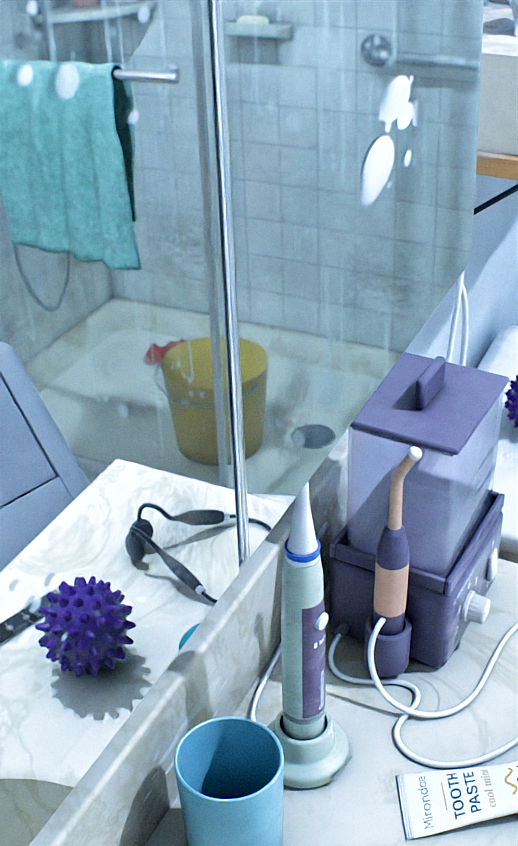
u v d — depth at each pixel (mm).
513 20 907
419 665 797
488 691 769
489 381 760
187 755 637
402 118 468
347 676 786
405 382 763
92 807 584
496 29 868
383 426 714
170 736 666
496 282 1396
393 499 698
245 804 591
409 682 777
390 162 465
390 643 753
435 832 658
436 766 708
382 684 782
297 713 683
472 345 1334
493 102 805
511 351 1355
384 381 766
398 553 715
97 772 598
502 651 805
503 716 747
